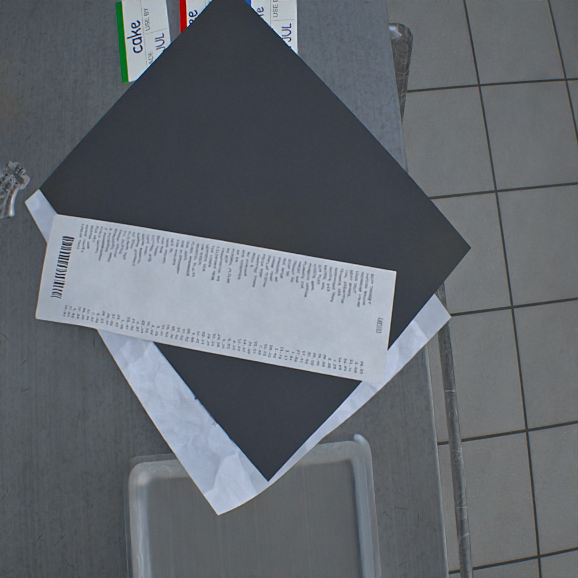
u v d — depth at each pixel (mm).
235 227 613
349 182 617
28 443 582
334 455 566
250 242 609
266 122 632
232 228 613
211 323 596
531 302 1514
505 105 1612
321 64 644
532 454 1447
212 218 615
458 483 708
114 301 601
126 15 663
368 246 605
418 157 1592
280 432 562
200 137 632
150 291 603
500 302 1517
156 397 578
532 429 1458
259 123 632
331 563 552
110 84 648
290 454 553
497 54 1641
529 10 1664
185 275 605
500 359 1491
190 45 651
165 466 563
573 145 1586
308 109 633
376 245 605
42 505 570
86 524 566
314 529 558
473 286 1526
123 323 597
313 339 589
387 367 583
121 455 577
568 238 1540
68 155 634
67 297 602
